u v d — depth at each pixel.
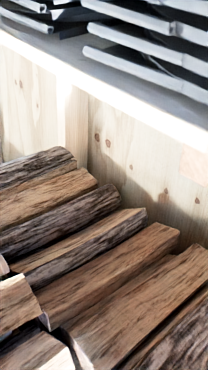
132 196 1.055
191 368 0.481
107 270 0.679
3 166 1.030
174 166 0.911
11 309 0.539
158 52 0.353
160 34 0.388
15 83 1.530
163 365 0.483
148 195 1.000
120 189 1.096
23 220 0.872
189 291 0.609
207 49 0.344
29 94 1.451
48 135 1.386
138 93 0.370
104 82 0.396
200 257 0.690
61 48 0.493
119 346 0.513
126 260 0.704
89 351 0.505
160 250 0.740
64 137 1.132
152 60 0.388
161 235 0.770
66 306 0.588
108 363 0.489
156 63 0.379
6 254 0.731
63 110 1.113
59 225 0.820
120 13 0.388
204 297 0.595
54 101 1.315
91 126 1.167
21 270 0.665
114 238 0.767
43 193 0.952
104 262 0.710
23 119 1.526
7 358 0.491
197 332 0.527
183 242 0.907
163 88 0.379
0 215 0.864
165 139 0.927
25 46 0.510
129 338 0.525
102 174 1.157
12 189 0.948
